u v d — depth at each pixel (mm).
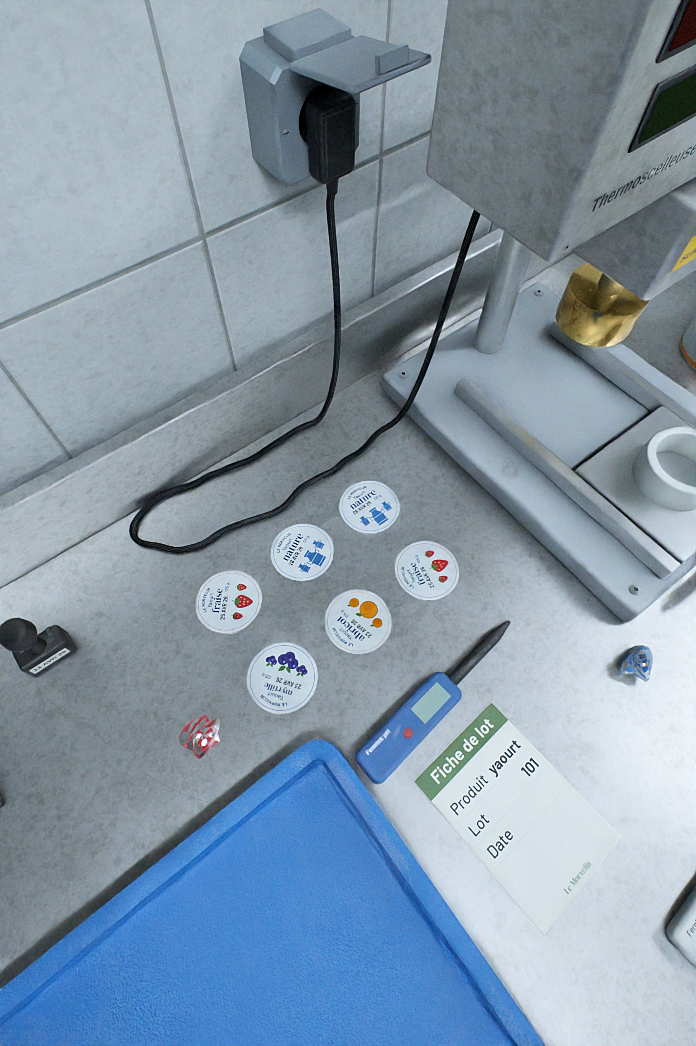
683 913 460
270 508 647
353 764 521
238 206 498
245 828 493
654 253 432
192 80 407
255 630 580
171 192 453
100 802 506
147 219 457
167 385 596
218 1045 428
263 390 635
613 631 581
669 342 769
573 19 272
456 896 474
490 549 624
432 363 712
